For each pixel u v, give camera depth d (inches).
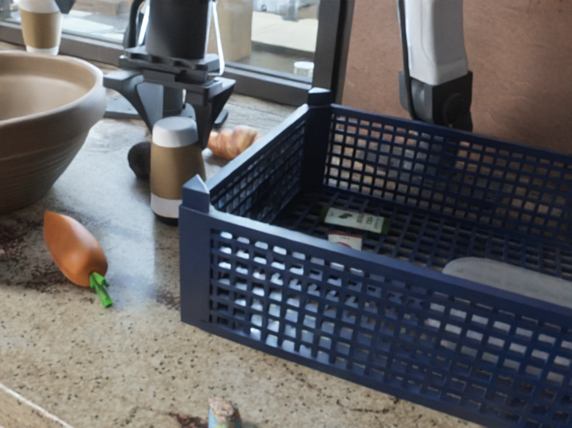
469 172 24.28
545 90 28.87
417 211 25.95
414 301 20.09
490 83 30.04
